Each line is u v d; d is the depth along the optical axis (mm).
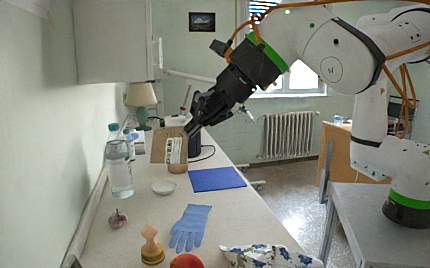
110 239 651
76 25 701
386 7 3264
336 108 3458
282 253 544
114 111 1454
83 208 702
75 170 671
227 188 947
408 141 709
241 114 3123
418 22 444
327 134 2104
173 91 2852
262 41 433
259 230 699
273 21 428
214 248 629
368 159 792
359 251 614
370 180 1644
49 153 505
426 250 587
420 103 3153
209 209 808
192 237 663
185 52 2774
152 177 1045
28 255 373
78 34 709
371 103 754
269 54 434
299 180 2957
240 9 2794
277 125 3219
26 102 416
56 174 532
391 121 3343
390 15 623
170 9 2613
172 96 2863
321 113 3413
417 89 3179
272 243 641
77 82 742
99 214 767
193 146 1246
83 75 744
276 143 3282
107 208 804
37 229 413
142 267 557
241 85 468
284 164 3447
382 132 768
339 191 927
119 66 766
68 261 379
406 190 679
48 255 440
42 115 482
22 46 405
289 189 2750
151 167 1148
